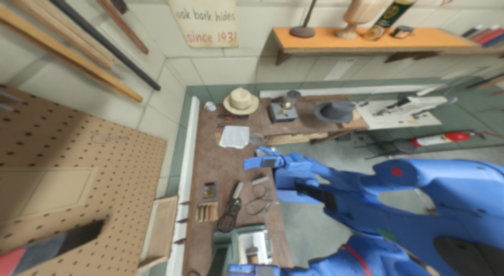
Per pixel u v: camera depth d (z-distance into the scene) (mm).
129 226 318
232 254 542
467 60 840
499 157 1837
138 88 430
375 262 357
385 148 1794
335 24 546
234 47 608
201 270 548
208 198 693
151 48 526
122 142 329
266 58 686
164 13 458
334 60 741
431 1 494
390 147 1730
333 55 707
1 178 162
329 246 1240
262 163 446
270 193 721
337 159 1735
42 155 198
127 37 412
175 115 647
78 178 235
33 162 188
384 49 480
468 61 851
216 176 761
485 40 627
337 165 1688
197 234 612
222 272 423
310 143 1856
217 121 983
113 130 310
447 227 211
